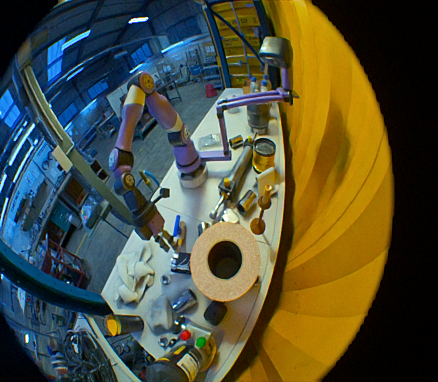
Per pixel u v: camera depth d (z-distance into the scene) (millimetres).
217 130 790
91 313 341
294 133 624
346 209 100
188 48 4704
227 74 1122
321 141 221
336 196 154
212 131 801
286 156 821
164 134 3186
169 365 108
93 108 7653
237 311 285
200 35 3912
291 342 113
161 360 120
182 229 469
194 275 256
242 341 224
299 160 511
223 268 374
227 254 362
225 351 222
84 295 339
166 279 414
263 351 207
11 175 2727
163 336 298
